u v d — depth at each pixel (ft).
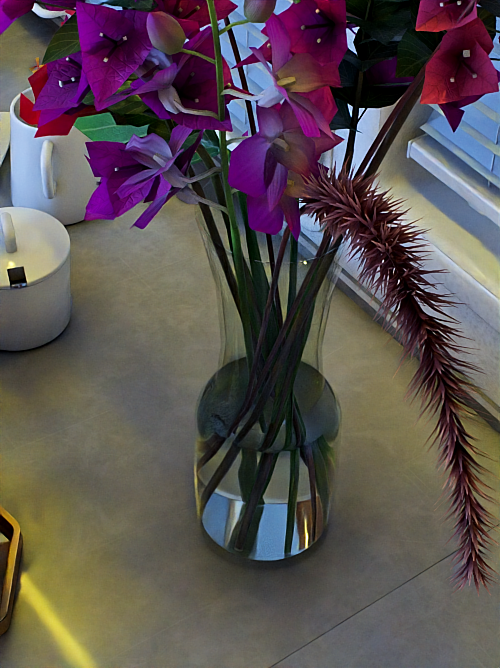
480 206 3.218
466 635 2.978
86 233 3.848
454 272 3.282
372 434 3.363
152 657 2.926
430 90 2.054
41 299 3.425
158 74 2.053
